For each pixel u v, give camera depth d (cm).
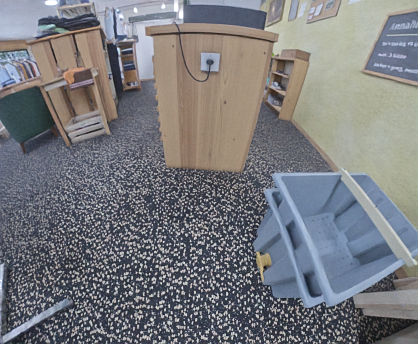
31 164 113.7
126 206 85.5
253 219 81.8
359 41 65.8
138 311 47.0
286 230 42.3
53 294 44.3
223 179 104.4
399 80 46.3
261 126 174.3
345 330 35.1
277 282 45.9
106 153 124.9
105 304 46.9
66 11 113.8
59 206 80.8
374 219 33.8
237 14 45.8
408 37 34.7
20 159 121.0
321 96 128.1
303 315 43.9
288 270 38.9
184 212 84.6
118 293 51.3
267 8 214.6
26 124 112.5
